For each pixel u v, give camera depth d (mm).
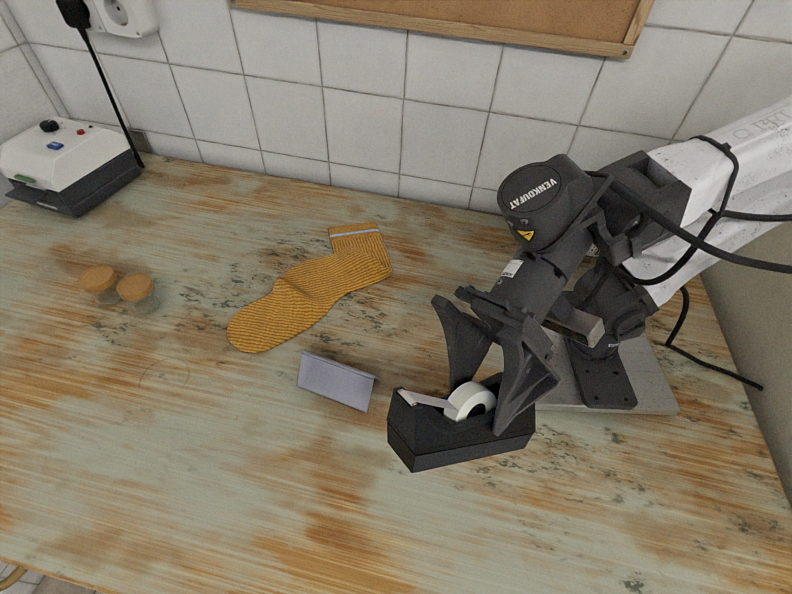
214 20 679
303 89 732
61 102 869
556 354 585
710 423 544
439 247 751
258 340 587
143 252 699
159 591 393
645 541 446
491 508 459
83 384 532
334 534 434
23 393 519
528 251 380
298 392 541
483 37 599
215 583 400
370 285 678
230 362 566
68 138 717
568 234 335
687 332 648
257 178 866
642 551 439
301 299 623
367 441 502
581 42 577
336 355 583
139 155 900
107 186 779
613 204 363
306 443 497
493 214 839
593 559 432
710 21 542
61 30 750
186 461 475
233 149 861
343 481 470
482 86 663
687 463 506
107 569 403
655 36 567
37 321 593
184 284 656
